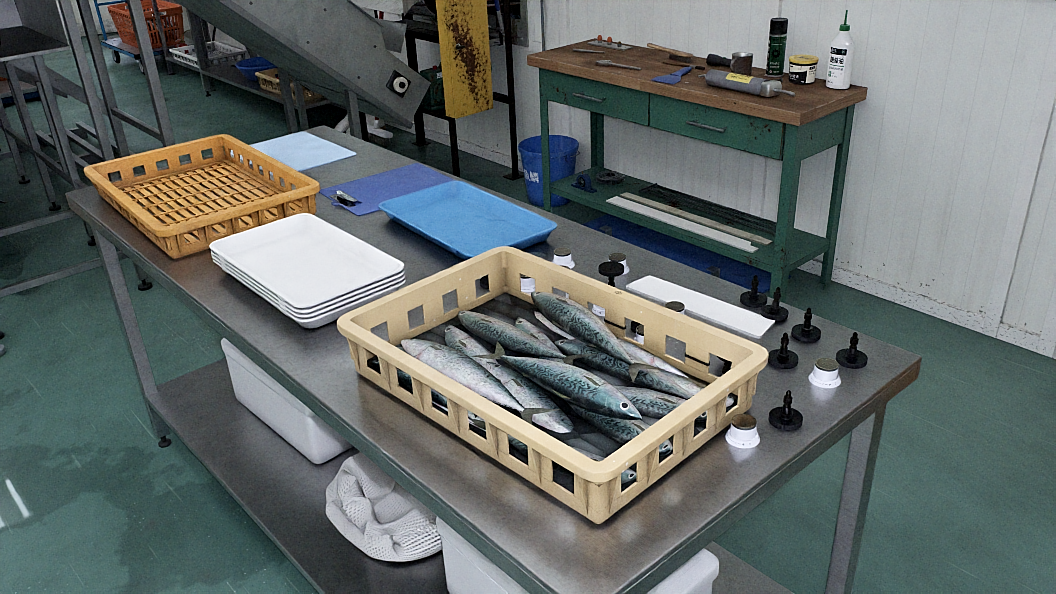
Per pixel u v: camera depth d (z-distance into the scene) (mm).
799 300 3403
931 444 2598
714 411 1275
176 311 3556
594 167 4246
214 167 2483
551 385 1326
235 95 6554
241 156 2564
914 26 2957
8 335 3442
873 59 3105
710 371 1463
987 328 3108
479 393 1329
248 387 2489
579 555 1108
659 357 1471
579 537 1136
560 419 1322
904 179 3173
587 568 1088
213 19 4014
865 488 1594
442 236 1997
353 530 2081
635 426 1284
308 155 2544
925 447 2587
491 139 4963
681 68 3458
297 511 2168
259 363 1615
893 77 3073
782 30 3199
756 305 1644
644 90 3346
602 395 1276
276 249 1902
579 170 4490
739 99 3042
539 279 1627
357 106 4061
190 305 1827
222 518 2453
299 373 1516
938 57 2932
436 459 1291
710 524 1159
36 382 3127
